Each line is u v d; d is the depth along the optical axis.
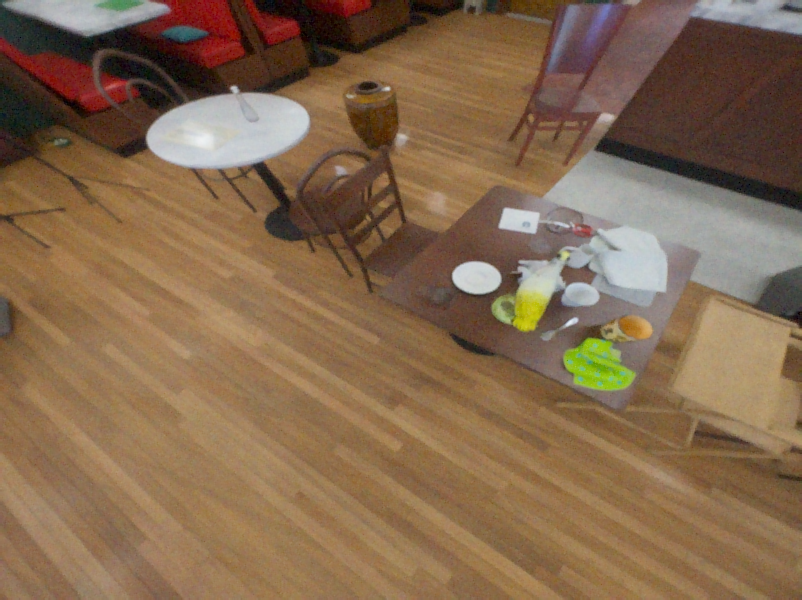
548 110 1.743
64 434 1.278
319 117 2.510
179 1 2.213
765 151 1.741
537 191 2.029
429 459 1.220
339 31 2.956
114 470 1.208
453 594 1.015
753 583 1.023
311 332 1.511
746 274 1.671
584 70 1.782
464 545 1.081
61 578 1.042
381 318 1.549
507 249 0.868
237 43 2.278
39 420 1.307
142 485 1.181
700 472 1.190
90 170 2.179
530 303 0.591
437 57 3.060
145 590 1.025
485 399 1.339
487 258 0.852
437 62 3.005
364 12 2.844
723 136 1.779
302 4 2.583
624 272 0.815
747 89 1.554
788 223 1.864
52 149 2.310
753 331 0.710
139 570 1.052
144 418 1.308
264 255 1.765
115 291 1.645
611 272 0.802
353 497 1.156
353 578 1.037
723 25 1.403
